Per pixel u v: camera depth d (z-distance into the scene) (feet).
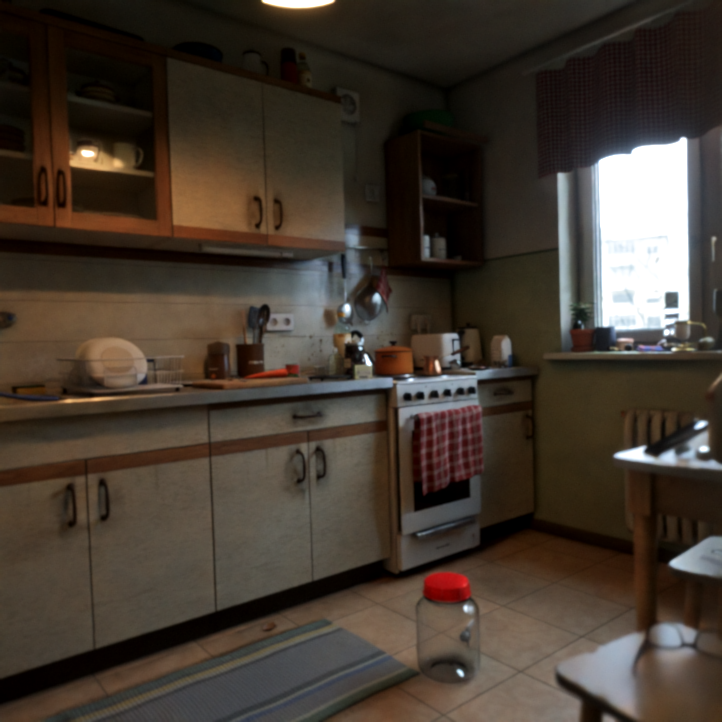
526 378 10.470
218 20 8.938
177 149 7.514
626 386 9.306
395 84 11.064
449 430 8.714
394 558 8.595
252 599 7.257
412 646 6.713
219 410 6.986
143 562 6.460
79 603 6.070
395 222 10.759
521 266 10.701
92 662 6.335
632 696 3.106
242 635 7.088
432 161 11.563
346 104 10.258
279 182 8.406
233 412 7.094
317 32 9.554
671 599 7.691
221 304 8.964
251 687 5.957
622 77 8.853
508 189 10.844
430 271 11.592
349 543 8.145
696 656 3.473
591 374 9.750
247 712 5.549
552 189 10.155
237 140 8.012
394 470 8.552
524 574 8.671
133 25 8.184
